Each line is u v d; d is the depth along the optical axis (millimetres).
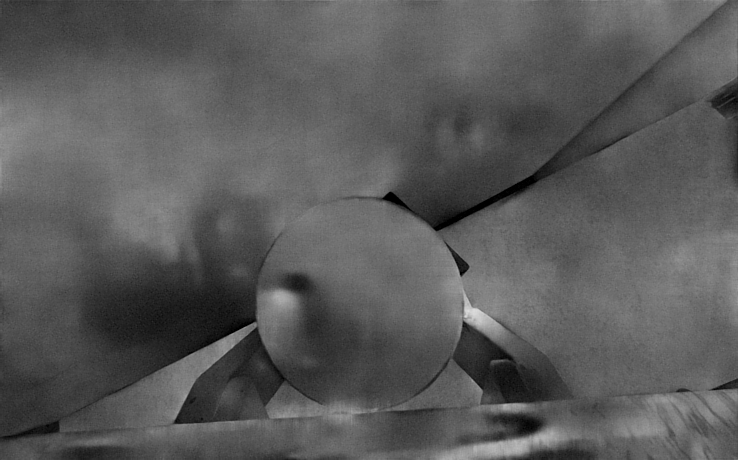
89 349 581
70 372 645
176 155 270
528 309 452
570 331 440
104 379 836
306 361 52
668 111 801
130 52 183
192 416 58
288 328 53
